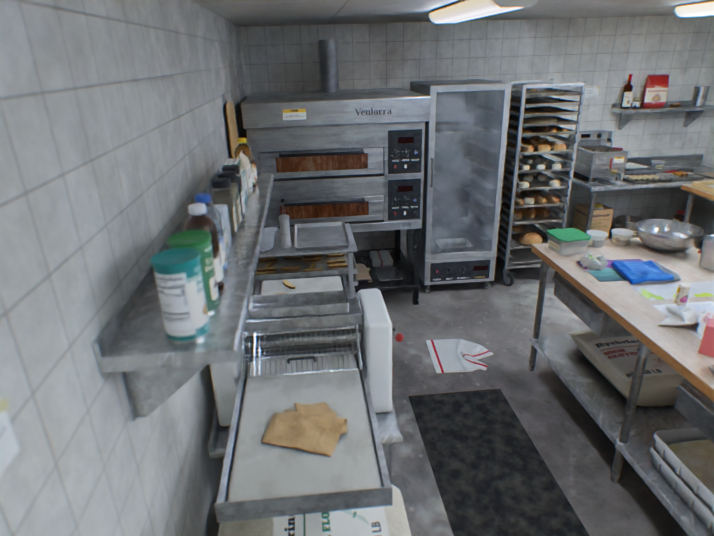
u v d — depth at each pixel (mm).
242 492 1485
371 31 4452
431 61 4595
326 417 1707
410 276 4535
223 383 2016
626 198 5301
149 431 1404
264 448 1650
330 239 3124
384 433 2046
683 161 5154
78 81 1096
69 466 952
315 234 3220
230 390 2032
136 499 1276
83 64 1127
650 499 2465
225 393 2036
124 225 1314
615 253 3005
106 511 1099
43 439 869
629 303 2414
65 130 1022
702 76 4881
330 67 4179
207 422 2124
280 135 3748
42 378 878
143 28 1587
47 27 976
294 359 1929
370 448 1637
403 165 3919
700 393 1909
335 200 3978
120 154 1318
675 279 2596
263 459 1605
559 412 3073
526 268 5115
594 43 4668
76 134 1070
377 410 2140
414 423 3018
